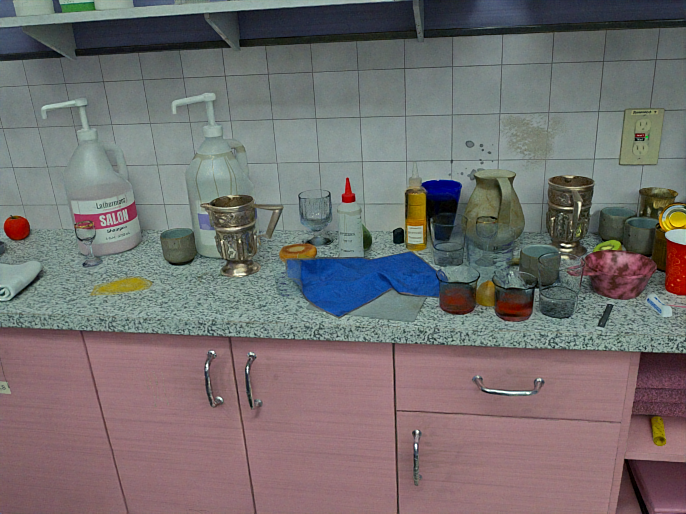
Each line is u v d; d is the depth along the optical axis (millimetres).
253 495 1349
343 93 1438
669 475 1377
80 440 1366
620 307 1111
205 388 1195
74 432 1359
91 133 1443
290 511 1339
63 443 1379
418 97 1413
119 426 1329
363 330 1108
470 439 1184
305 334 1132
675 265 1123
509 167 1439
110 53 1492
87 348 1259
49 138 1614
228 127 1518
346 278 1290
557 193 1296
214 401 1234
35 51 1536
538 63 1340
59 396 1325
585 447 1147
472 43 1348
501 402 1140
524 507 1226
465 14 1336
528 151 1417
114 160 1606
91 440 1360
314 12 1388
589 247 1380
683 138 1348
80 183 1425
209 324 1160
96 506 1442
